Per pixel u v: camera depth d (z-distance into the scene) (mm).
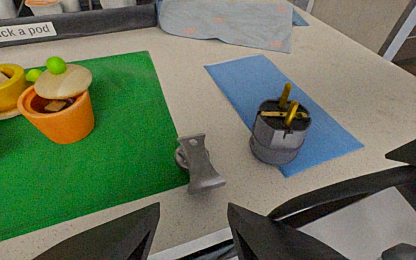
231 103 278
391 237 266
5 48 357
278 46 381
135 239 96
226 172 214
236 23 436
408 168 62
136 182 204
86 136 238
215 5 488
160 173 211
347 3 1794
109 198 193
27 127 244
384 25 1584
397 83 320
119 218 104
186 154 198
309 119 197
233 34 407
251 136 237
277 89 300
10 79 237
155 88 296
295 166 218
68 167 212
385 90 308
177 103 279
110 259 73
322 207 546
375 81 322
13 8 405
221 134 246
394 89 310
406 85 317
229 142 239
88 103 220
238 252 117
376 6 1604
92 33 389
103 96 282
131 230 91
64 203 189
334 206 507
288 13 477
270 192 202
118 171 211
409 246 133
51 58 201
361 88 310
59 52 353
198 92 294
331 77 326
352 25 1797
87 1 472
